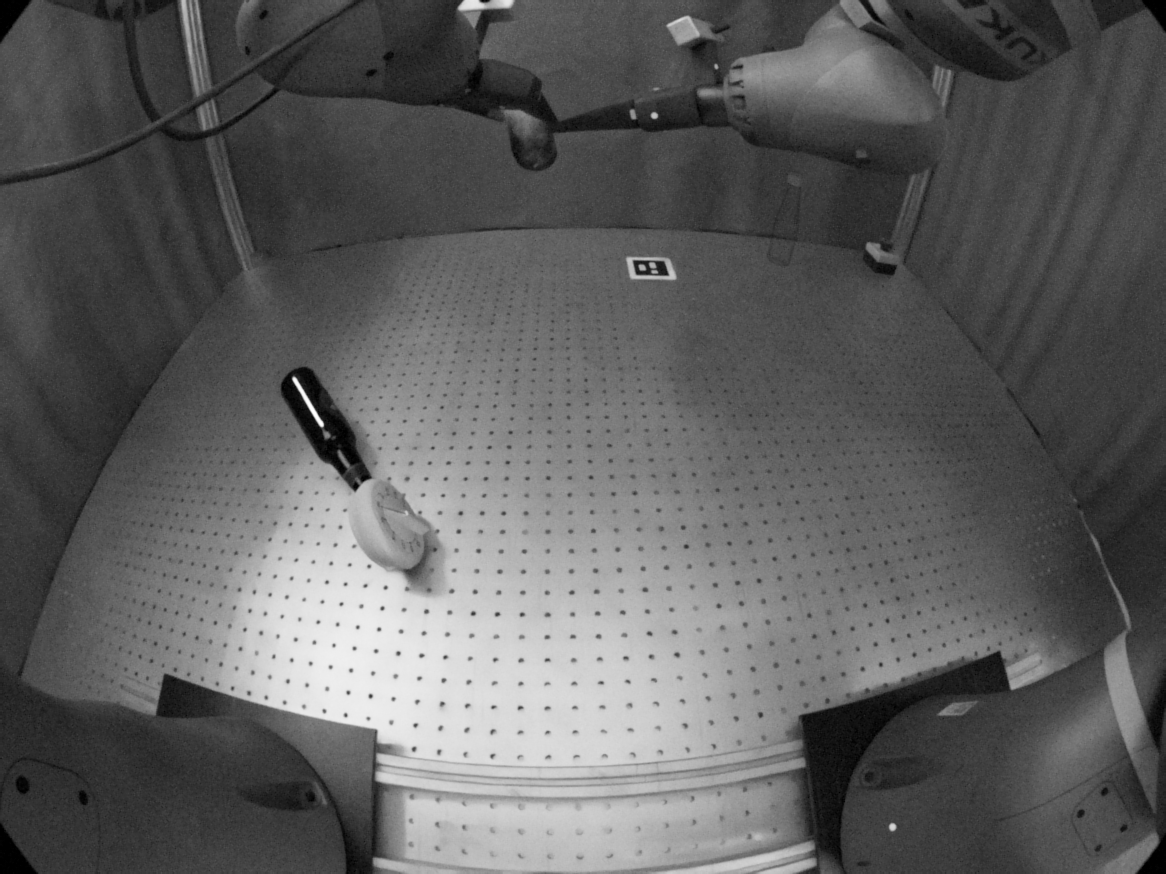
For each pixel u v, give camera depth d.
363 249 1.039
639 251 1.000
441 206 1.023
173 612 0.427
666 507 0.569
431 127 0.876
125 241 0.581
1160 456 0.350
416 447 0.626
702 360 0.752
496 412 0.669
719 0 0.673
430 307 0.849
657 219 1.073
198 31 0.541
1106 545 0.459
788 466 0.610
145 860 0.095
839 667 0.425
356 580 0.491
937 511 0.554
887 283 0.988
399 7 0.201
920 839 0.201
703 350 0.769
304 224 1.008
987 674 0.358
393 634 0.452
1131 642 0.140
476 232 1.069
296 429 0.643
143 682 0.354
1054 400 0.616
